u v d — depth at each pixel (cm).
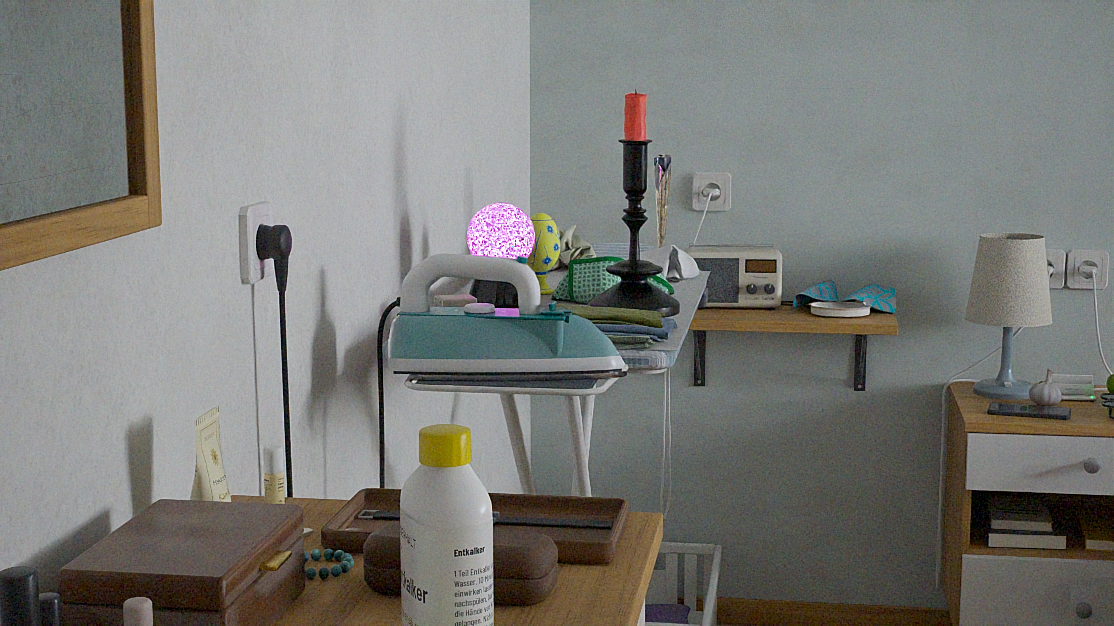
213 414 148.1
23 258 119.4
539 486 365.5
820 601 360.1
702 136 347.6
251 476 177.6
